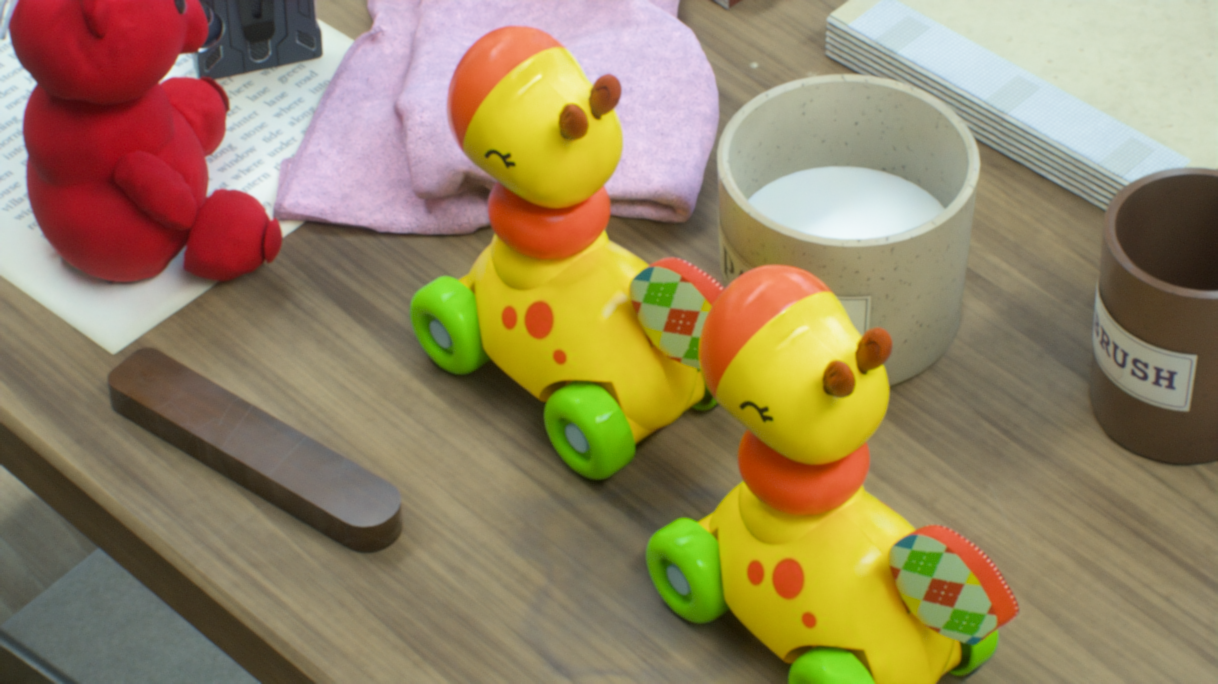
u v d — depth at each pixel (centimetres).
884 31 166.0
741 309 132.2
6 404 152.0
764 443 135.7
